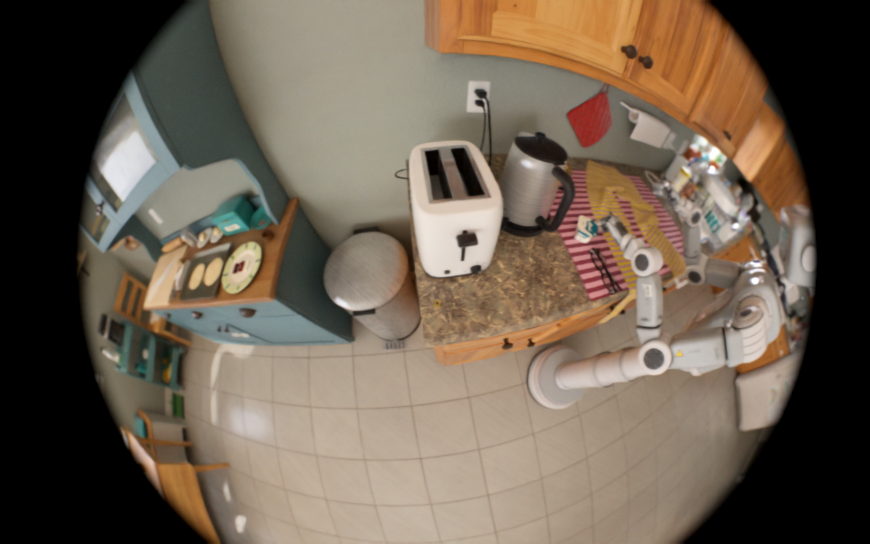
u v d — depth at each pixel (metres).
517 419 1.015
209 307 0.531
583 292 0.465
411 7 0.296
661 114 0.550
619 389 1.040
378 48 0.384
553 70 0.476
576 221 0.586
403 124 0.611
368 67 0.426
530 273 0.493
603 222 0.420
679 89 0.221
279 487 0.624
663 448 0.686
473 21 0.188
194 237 0.589
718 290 1.247
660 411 0.873
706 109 0.231
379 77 0.460
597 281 0.479
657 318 0.297
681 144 0.679
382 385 1.123
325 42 0.324
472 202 0.342
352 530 0.544
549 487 0.742
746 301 0.132
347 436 0.933
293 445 0.837
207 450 0.565
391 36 0.361
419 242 0.403
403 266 0.823
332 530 0.512
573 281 0.481
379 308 0.783
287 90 0.401
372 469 0.833
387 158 0.711
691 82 0.186
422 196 0.350
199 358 0.997
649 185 0.758
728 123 0.222
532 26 0.190
